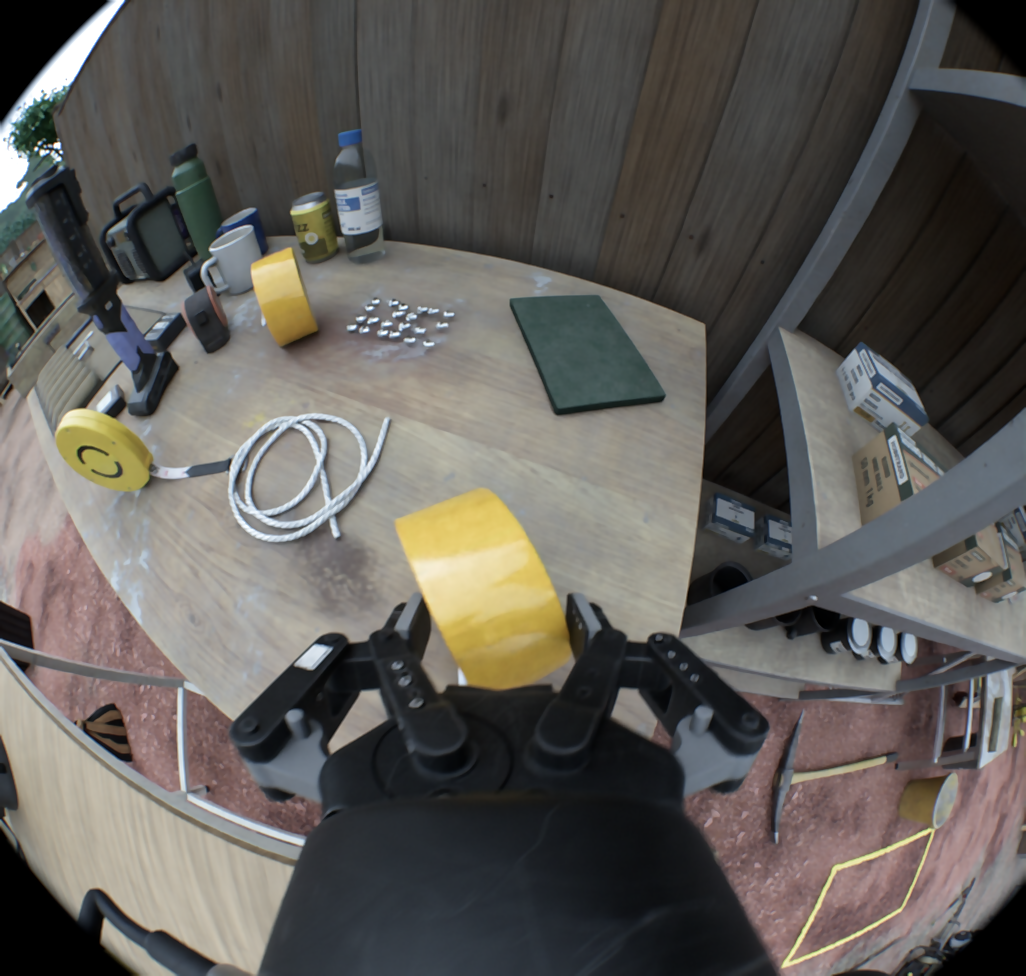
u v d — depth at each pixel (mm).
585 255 475
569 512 290
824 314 384
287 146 365
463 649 128
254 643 203
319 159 397
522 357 374
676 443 340
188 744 628
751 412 597
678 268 436
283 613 219
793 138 216
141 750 526
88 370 288
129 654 705
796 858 595
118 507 223
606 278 494
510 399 342
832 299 359
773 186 282
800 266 350
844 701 935
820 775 761
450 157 382
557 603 145
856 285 322
